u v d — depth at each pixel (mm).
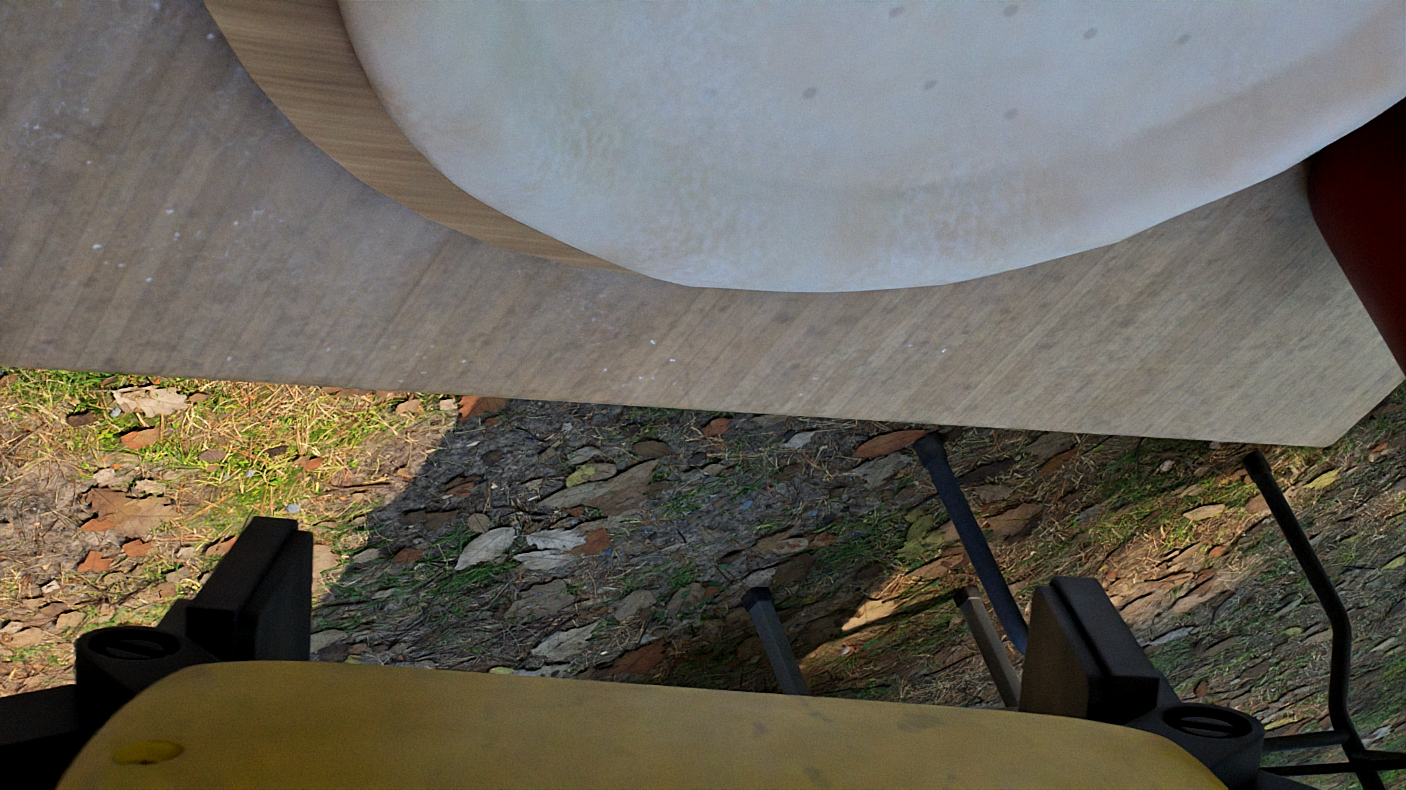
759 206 389
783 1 359
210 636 217
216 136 357
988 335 502
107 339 391
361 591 2286
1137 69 409
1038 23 386
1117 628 234
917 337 492
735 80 369
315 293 402
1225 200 489
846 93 383
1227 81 420
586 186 363
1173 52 408
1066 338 517
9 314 376
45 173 349
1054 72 400
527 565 2358
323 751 163
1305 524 3083
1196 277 514
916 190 409
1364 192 466
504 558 2330
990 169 415
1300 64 420
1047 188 421
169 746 165
